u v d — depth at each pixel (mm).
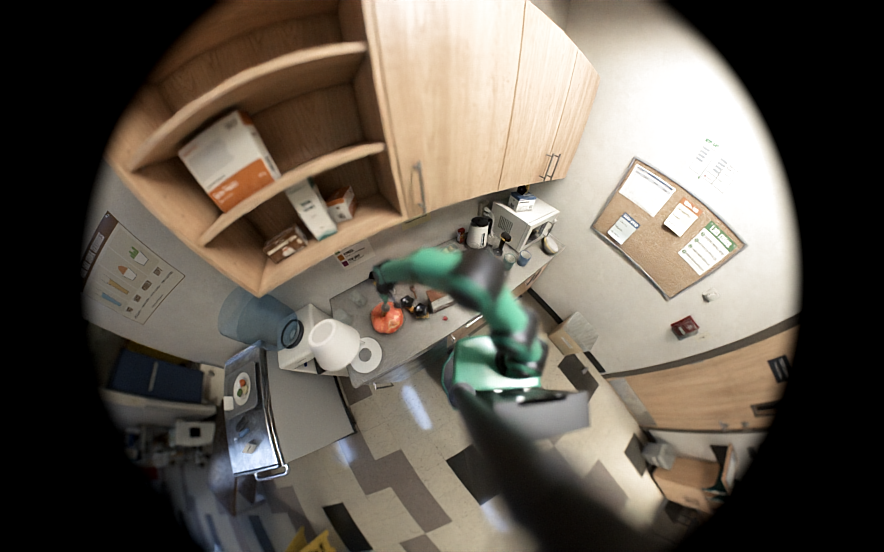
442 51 162
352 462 870
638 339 773
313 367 829
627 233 670
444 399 1277
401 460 929
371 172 542
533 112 379
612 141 481
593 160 650
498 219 1090
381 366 688
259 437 350
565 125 483
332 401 1002
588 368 1279
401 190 415
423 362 1071
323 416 799
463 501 680
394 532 456
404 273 329
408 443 1030
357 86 244
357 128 387
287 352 616
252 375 538
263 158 201
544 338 1557
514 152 503
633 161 437
